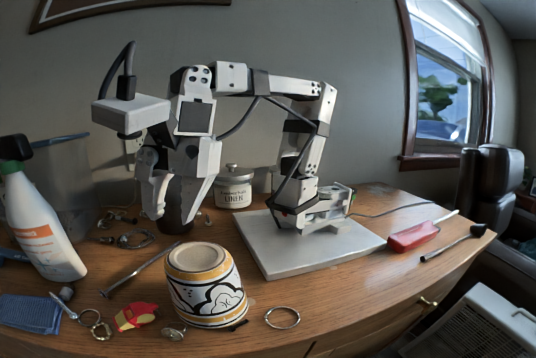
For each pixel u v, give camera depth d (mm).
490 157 526
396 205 468
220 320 164
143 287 215
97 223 360
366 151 612
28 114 302
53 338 96
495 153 506
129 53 84
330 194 318
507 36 684
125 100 105
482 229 300
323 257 267
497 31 621
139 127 106
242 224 359
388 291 209
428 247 289
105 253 270
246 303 193
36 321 100
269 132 509
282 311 194
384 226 372
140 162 175
